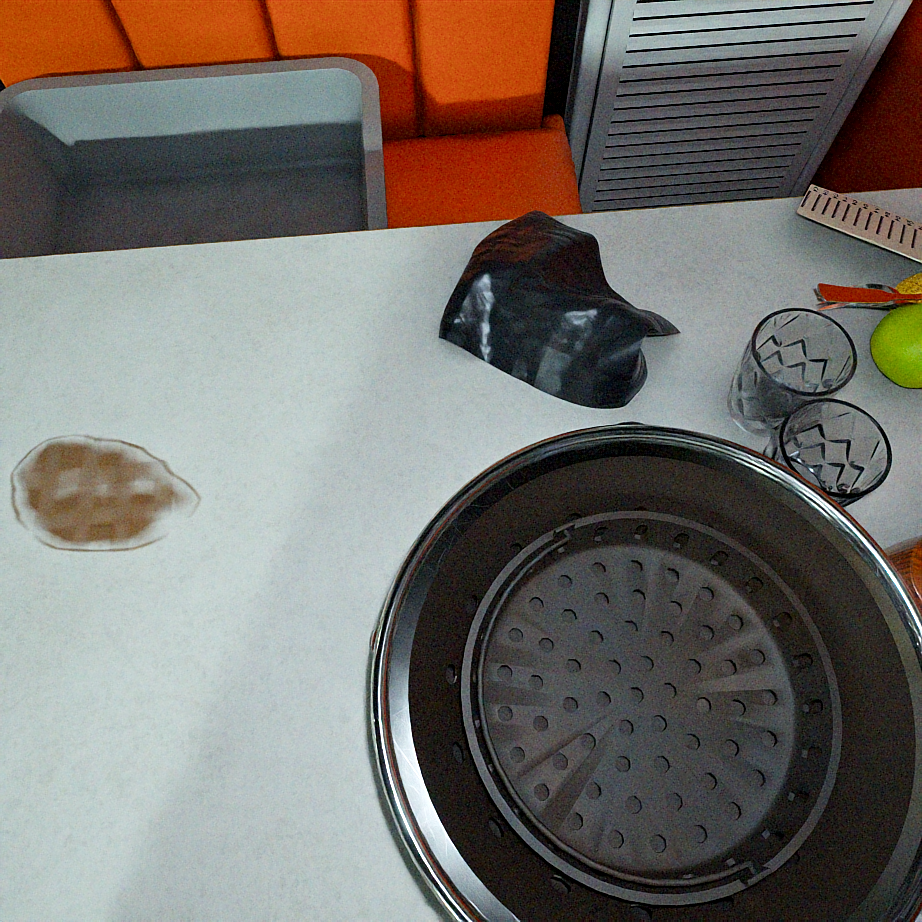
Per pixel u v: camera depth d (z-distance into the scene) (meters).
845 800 0.456
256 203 1.111
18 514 0.609
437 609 0.488
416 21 1.037
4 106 0.996
